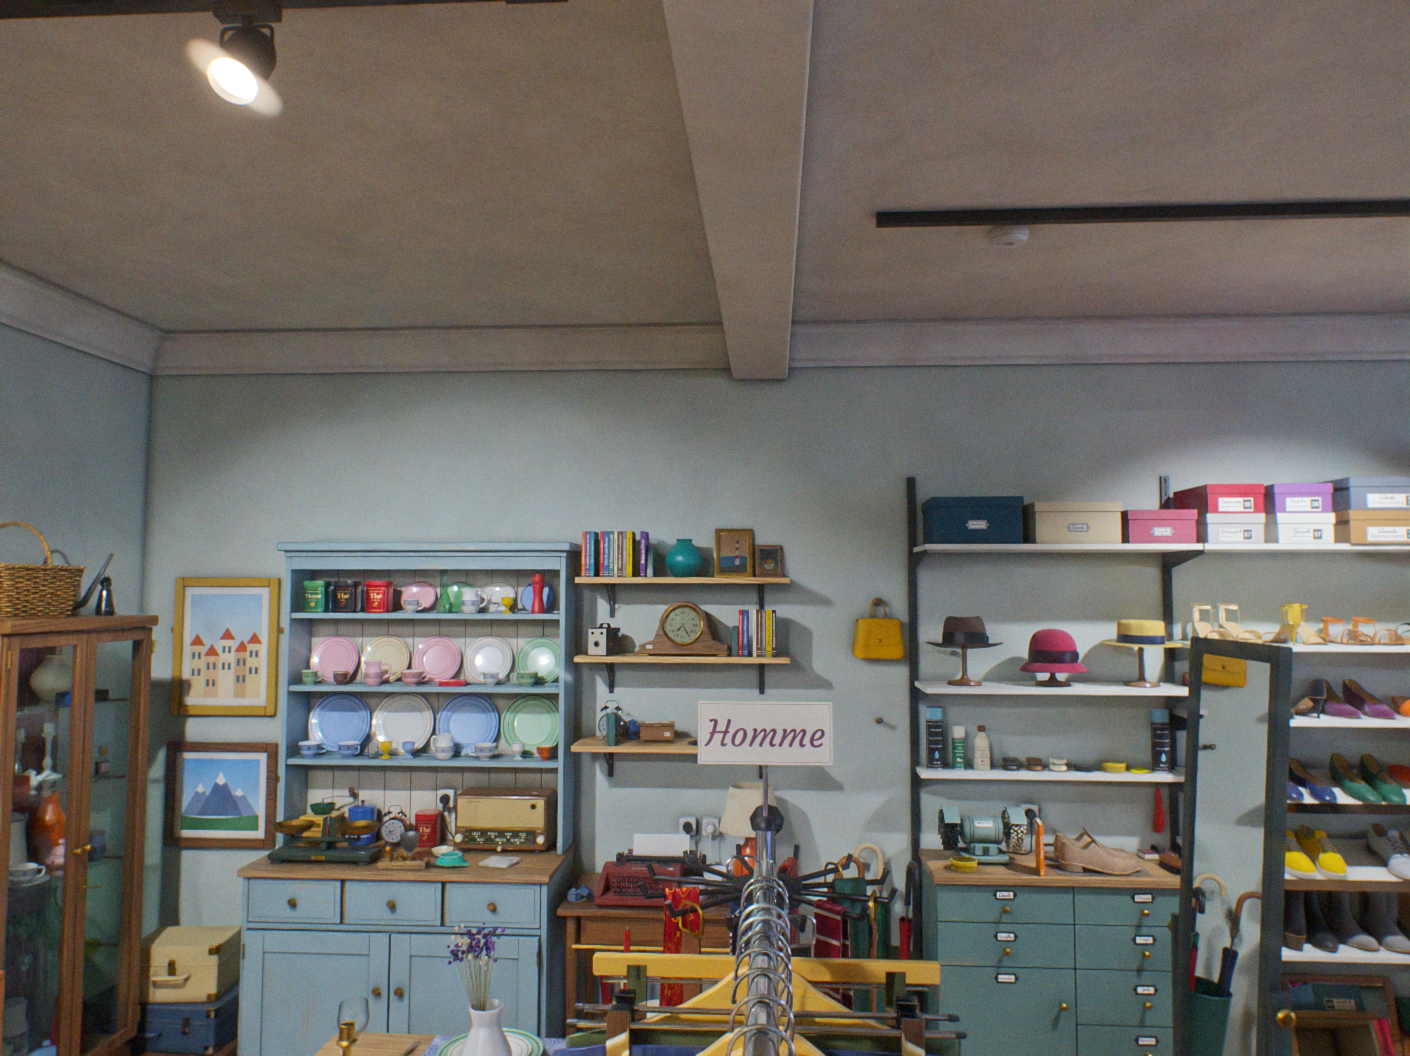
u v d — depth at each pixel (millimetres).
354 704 4016
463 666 4010
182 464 4174
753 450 4025
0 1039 2794
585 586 4032
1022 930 3473
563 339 4013
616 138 2322
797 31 1517
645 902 3502
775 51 1573
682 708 3975
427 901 3511
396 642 4025
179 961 3642
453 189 2620
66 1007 3138
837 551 3977
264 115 2212
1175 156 2413
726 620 3987
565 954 3797
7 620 2925
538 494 4070
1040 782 3869
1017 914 3477
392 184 2588
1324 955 3441
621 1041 887
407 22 1848
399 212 2781
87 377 3814
